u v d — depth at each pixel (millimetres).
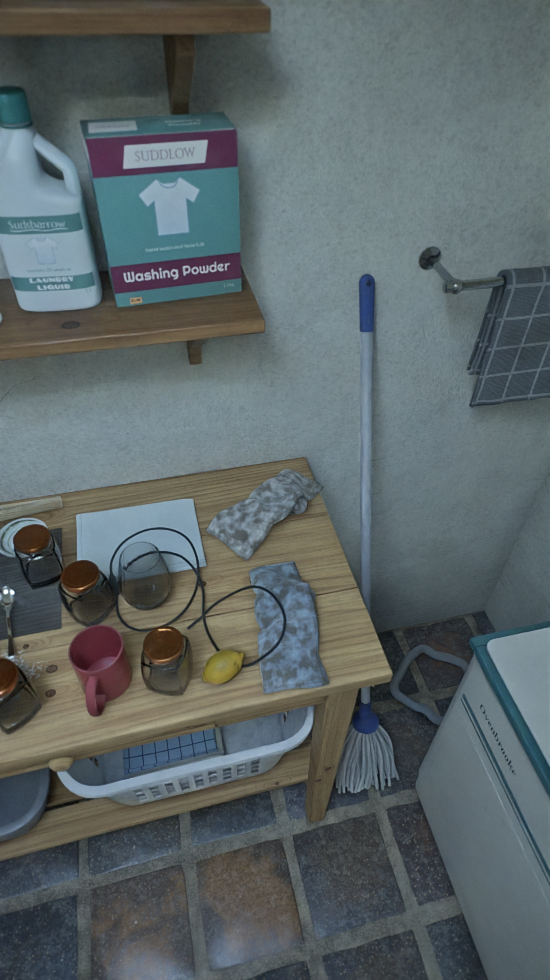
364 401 1196
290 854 1596
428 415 1393
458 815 1389
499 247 1132
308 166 950
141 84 827
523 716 1069
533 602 1824
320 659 1031
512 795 1125
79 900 1519
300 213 998
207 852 1595
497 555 1894
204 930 1480
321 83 877
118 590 1098
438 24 862
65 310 896
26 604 1093
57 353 851
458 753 1332
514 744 1089
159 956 1445
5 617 1073
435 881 1561
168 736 1074
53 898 1521
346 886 1548
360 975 1429
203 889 1537
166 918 1495
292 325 1141
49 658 1022
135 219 827
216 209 851
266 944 1464
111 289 943
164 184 808
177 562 1150
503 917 1247
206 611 1085
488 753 1195
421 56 884
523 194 1070
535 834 1070
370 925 1496
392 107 921
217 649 1034
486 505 1694
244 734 1631
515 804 1119
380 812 1670
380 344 1220
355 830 1636
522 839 1119
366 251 1073
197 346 1062
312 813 1586
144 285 894
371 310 1114
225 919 1496
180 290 916
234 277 928
